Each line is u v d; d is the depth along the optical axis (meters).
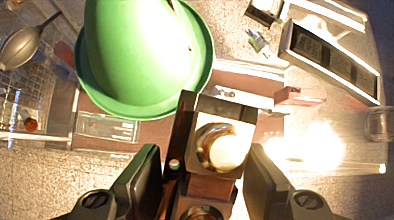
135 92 0.255
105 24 0.188
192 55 0.281
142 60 0.221
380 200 1.422
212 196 0.082
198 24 0.315
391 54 1.740
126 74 0.230
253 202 0.075
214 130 0.075
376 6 1.850
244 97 0.479
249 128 0.080
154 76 0.243
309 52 0.314
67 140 0.667
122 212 0.054
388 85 1.638
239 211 1.216
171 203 0.096
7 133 0.352
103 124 0.650
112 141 0.730
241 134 0.079
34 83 0.560
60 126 1.115
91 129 0.640
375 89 0.343
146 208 0.069
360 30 0.412
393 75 1.686
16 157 1.027
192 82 0.300
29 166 1.038
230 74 0.844
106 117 0.654
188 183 0.083
